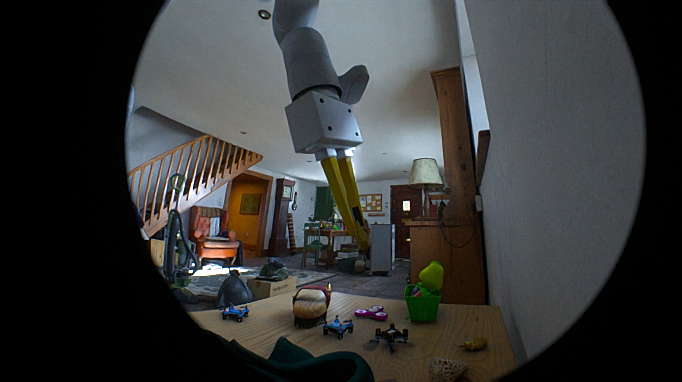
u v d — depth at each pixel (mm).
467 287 1290
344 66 2110
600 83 103
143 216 2505
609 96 97
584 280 129
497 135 487
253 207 7043
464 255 1358
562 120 158
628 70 77
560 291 173
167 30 1555
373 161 5143
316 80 296
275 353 221
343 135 300
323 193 7614
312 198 7580
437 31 1714
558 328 164
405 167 5632
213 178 3733
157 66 1957
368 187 7223
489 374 224
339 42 1829
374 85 2392
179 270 1701
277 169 5958
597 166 116
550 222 202
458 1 1209
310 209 7471
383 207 6834
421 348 316
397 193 6861
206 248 3397
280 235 5841
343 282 3323
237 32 1681
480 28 509
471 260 1335
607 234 104
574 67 129
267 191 5901
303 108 278
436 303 428
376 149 4351
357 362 157
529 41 204
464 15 1296
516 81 276
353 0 1468
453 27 1671
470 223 1399
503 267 563
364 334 367
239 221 7084
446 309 492
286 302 513
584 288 127
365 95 2574
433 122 3220
